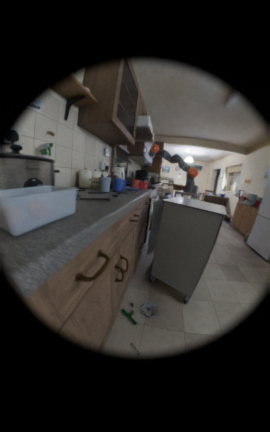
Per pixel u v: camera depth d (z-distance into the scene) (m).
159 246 0.939
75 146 0.783
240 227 2.436
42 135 0.511
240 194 2.863
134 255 0.918
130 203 0.490
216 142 3.003
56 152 0.635
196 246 0.739
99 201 0.445
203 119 2.016
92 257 0.277
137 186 1.059
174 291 0.955
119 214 0.374
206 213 0.672
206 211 0.653
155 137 3.372
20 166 0.249
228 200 3.763
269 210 1.446
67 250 0.160
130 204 0.489
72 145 0.751
